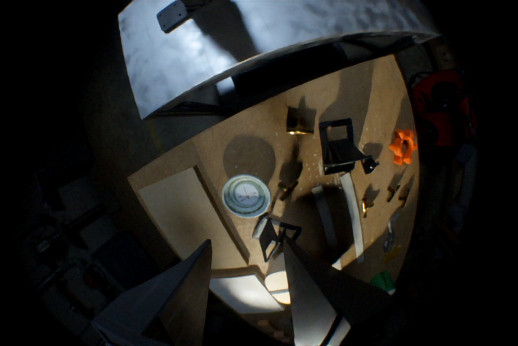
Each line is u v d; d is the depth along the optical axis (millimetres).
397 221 257
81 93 1464
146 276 1654
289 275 75
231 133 297
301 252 70
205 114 621
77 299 757
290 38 205
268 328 487
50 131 1012
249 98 938
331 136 257
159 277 51
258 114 277
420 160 815
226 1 201
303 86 245
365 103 223
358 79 214
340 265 326
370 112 224
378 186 255
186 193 337
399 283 1187
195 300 57
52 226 993
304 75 823
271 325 482
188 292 53
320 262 57
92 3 745
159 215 380
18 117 638
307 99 250
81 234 1389
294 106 259
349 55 807
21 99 645
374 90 209
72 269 982
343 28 172
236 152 305
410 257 1043
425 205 868
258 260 374
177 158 338
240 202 323
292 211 314
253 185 306
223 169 321
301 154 279
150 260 1867
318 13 175
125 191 1650
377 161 236
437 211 802
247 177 296
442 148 667
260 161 300
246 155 303
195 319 51
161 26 229
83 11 749
